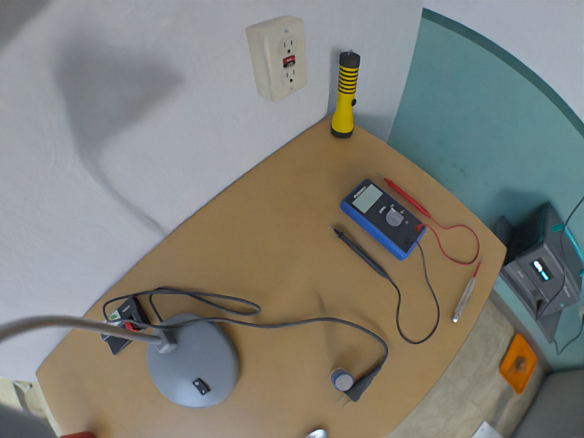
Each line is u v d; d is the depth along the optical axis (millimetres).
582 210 275
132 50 165
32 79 97
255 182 432
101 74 158
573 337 333
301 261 356
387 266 337
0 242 139
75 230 243
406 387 247
